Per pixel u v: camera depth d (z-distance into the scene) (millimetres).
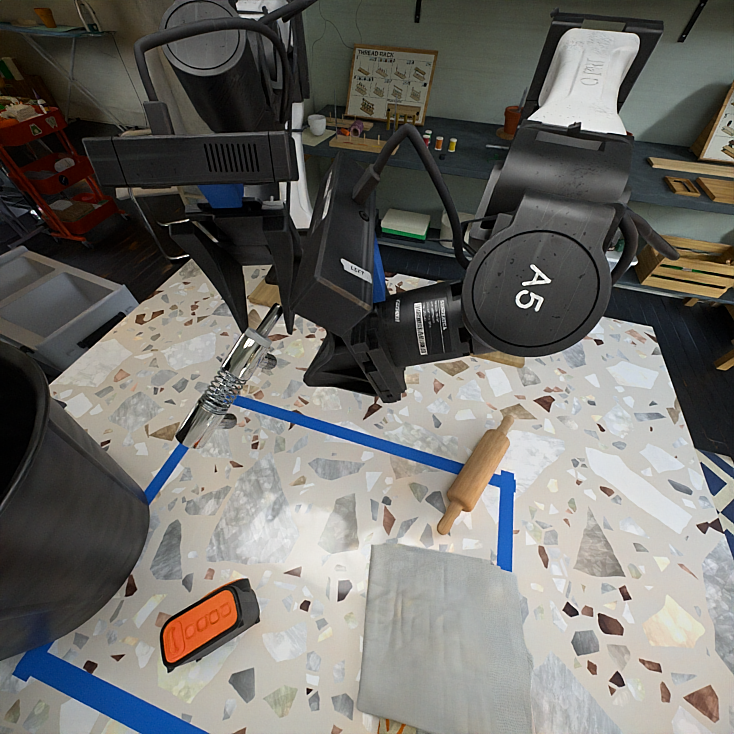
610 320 731
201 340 660
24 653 363
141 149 189
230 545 434
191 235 245
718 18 1315
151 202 2844
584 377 628
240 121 245
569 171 177
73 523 295
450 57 1622
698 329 2028
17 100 2099
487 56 1583
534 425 559
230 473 494
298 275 151
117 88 3730
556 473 508
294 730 333
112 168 193
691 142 1620
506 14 1462
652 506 481
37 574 268
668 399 601
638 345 685
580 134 189
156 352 637
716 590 418
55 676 352
